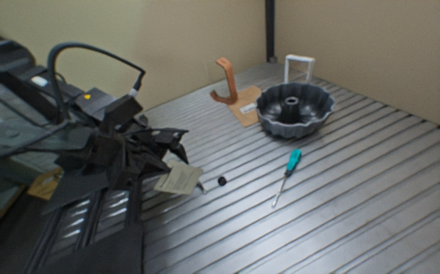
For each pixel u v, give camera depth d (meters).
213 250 0.349
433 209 0.309
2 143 0.158
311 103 0.581
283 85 0.596
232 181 0.461
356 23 0.509
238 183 0.452
